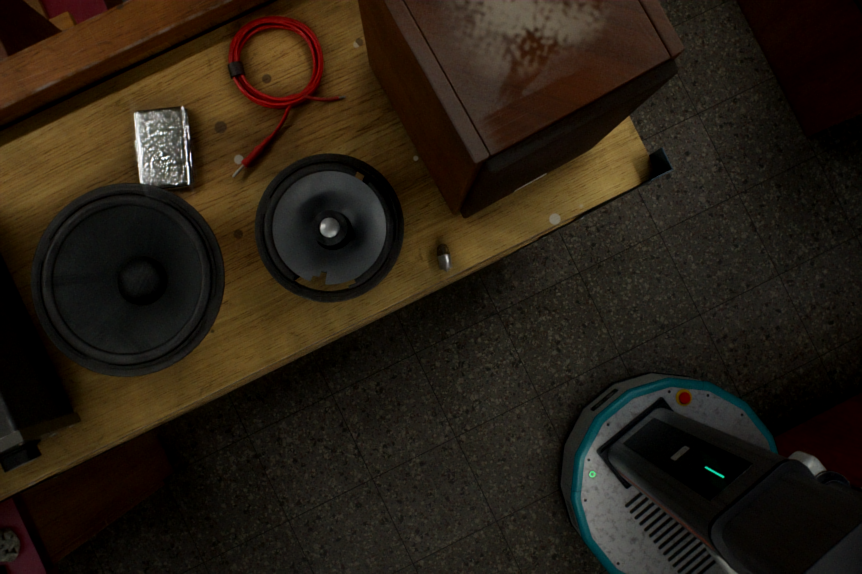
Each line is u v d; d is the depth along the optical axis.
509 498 2.330
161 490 2.306
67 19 1.233
